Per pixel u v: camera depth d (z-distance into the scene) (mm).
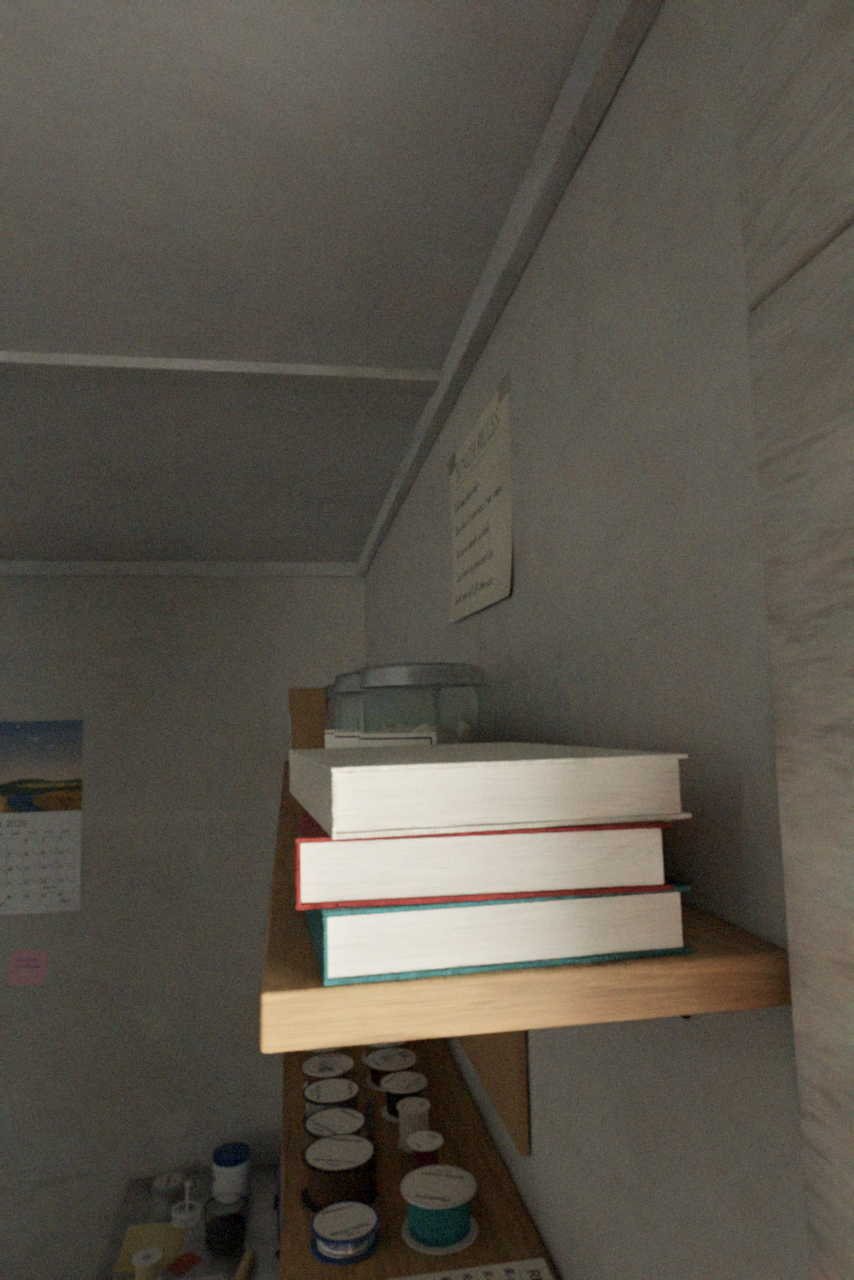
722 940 333
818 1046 275
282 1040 282
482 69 504
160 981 1910
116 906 1911
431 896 303
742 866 354
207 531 1693
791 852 289
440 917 302
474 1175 735
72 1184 1840
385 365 921
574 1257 571
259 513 1558
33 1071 1849
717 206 369
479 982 295
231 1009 1929
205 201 624
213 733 1984
